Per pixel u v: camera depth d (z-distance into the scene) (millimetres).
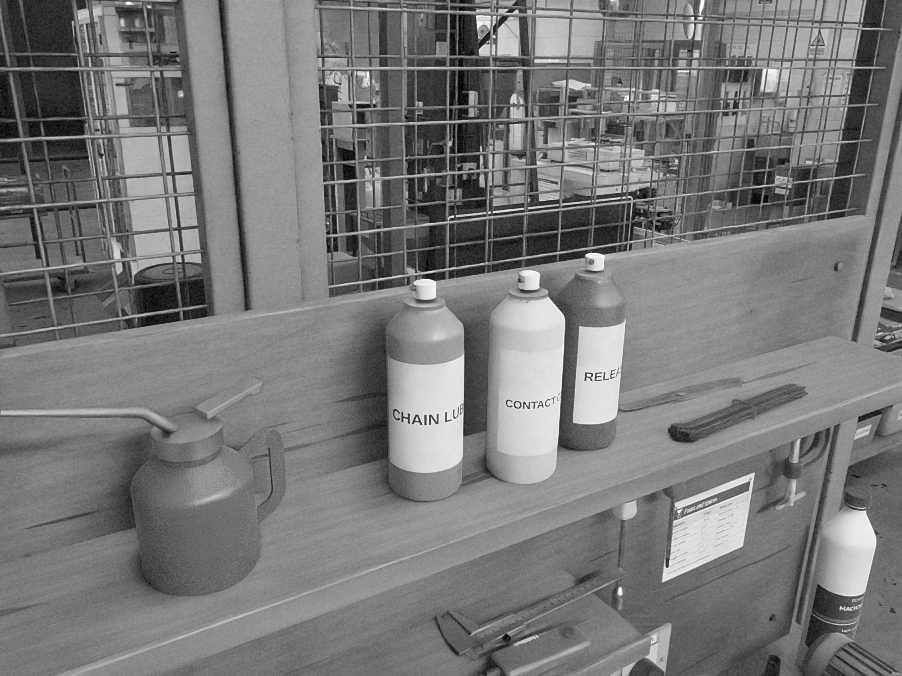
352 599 568
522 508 660
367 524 635
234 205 673
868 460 3763
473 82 4942
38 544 593
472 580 853
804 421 818
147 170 4264
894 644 2586
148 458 618
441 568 606
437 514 650
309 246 721
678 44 7248
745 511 1098
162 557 538
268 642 734
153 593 552
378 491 683
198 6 611
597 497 679
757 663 1263
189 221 4464
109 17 3955
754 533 1132
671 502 947
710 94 6951
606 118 7036
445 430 648
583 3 8759
